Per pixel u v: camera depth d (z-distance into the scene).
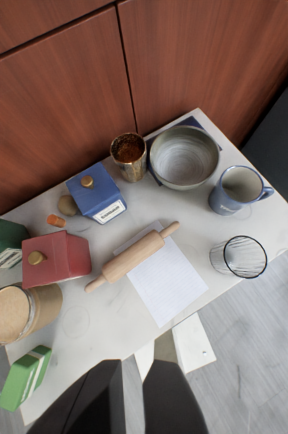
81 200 0.309
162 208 0.401
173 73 0.382
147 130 0.492
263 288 1.055
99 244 0.388
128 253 0.336
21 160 0.363
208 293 0.341
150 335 0.328
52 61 0.256
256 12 0.364
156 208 0.402
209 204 0.386
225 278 0.347
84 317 0.346
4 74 0.240
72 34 0.243
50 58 0.252
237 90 0.559
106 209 0.335
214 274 0.350
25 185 0.424
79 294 0.360
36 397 0.313
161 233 0.354
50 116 0.320
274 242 0.359
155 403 0.074
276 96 0.743
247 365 0.950
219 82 0.483
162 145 0.404
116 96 0.355
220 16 0.332
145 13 0.267
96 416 0.078
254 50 0.452
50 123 0.330
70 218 0.412
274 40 0.460
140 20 0.271
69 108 0.326
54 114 0.320
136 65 0.325
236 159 0.423
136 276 0.361
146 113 0.437
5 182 0.387
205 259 0.360
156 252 0.372
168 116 0.489
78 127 0.369
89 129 0.387
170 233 0.382
